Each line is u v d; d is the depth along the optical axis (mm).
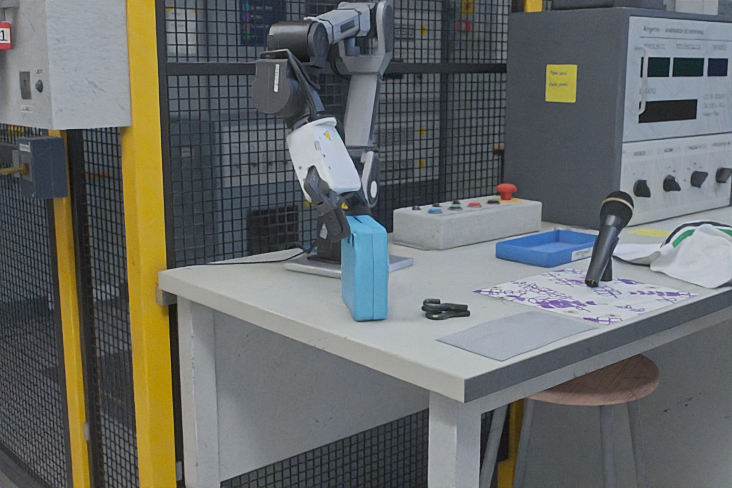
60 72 1348
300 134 1219
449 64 1918
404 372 1049
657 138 1898
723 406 1777
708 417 1804
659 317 1236
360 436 2768
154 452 1552
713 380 1786
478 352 1058
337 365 1702
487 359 1038
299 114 1235
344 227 1201
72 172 1670
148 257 1488
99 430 1783
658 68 1859
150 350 1517
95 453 1784
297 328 1200
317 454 2639
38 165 1618
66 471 1872
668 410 1872
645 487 1731
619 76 1767
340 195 1284
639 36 1796
